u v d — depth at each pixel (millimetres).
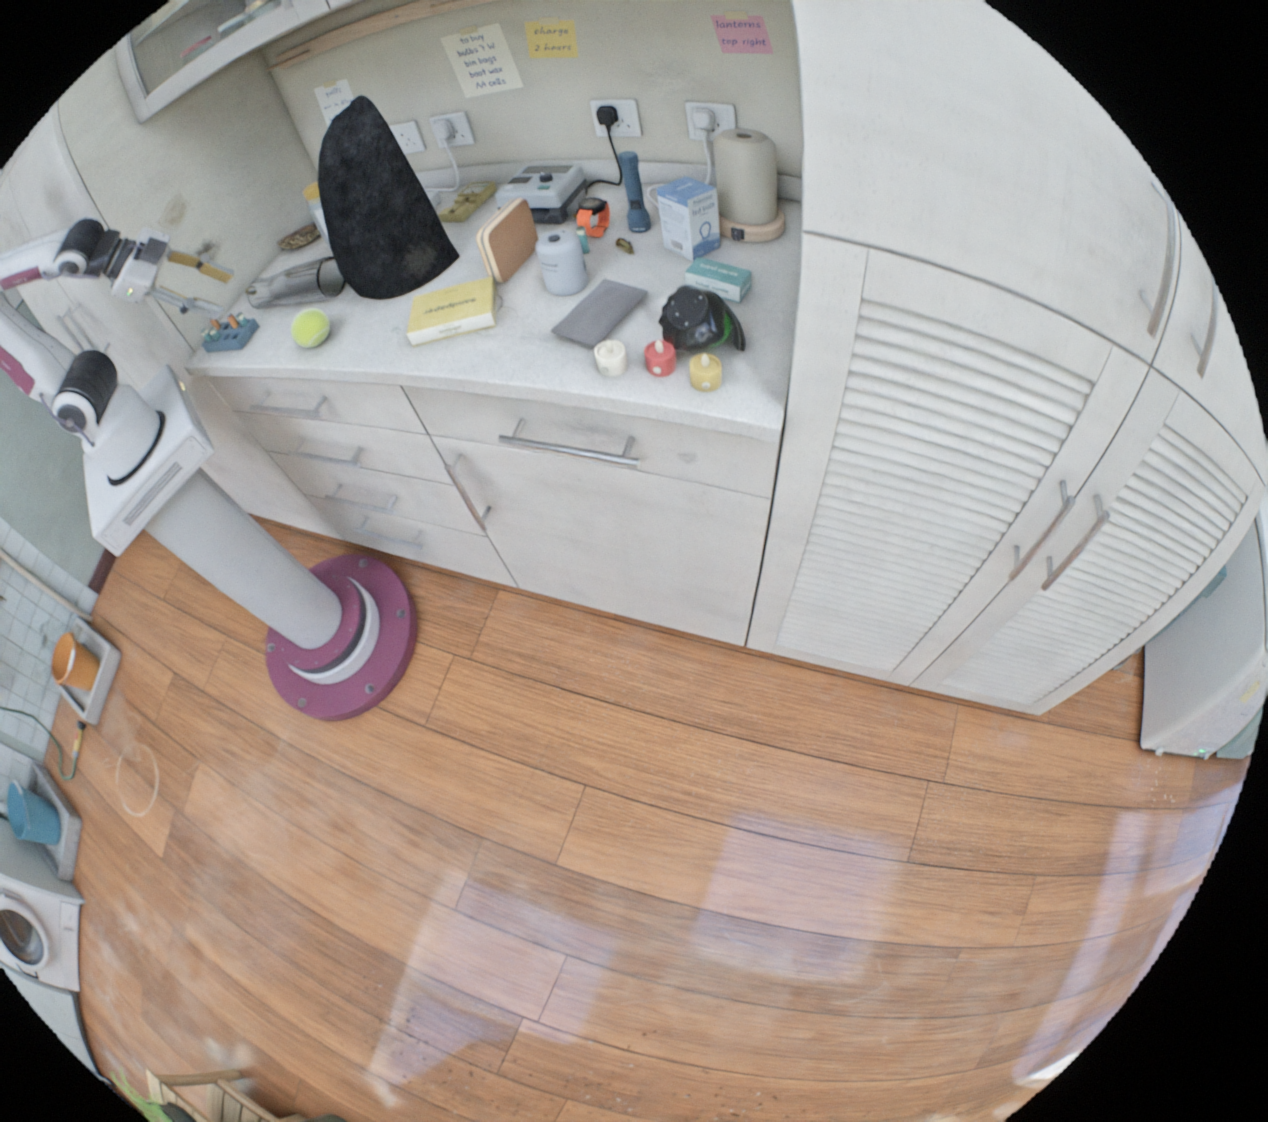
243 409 1128
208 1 399
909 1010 911
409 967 1185
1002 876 1011
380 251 823
